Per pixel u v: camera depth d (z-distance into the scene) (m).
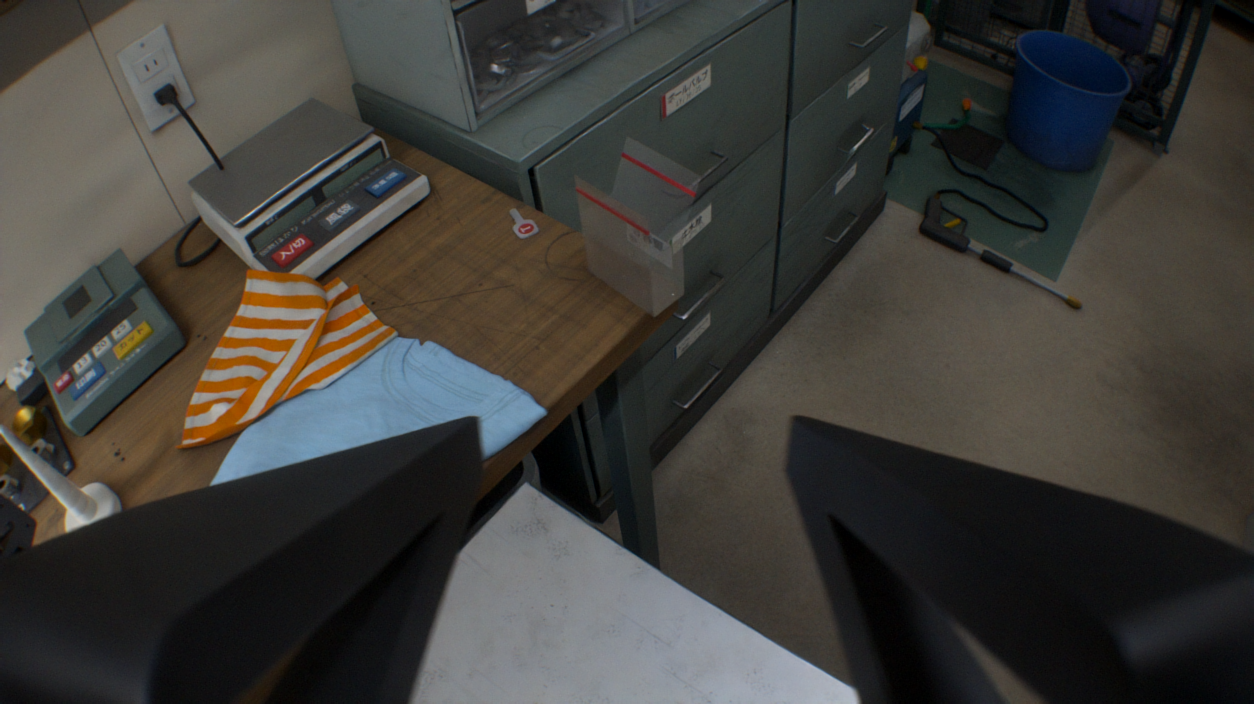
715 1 1.065
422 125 0.921
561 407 0.663
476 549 0.575
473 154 0.882
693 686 0.493
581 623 0.530
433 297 0.741
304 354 0.678
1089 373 1.618
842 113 1.491
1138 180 2.085
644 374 1.332
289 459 0.600
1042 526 0.057
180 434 0.650
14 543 0.377
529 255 0.768
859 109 1.558
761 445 1.583
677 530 1.472
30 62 0.599
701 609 0.531
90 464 0.631
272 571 0.053
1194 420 1.490
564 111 0.885
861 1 1.315
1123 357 1.637
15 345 0.728
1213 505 1.337
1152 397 1.550
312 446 0.610
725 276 1.405
